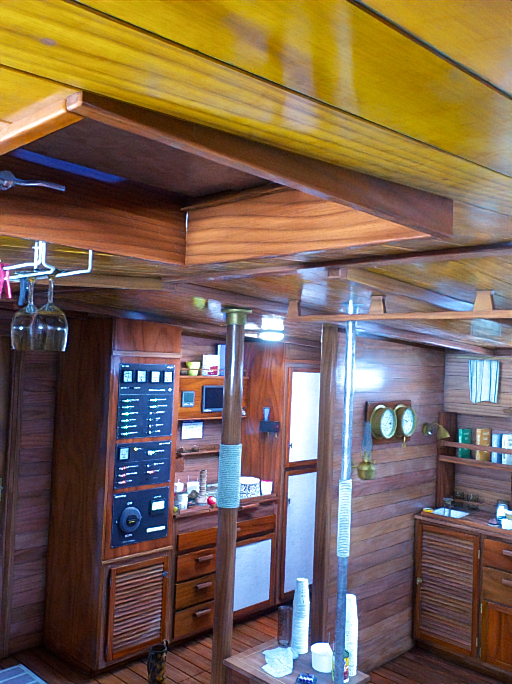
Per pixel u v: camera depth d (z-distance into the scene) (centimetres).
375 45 42.7
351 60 45.0
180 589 405.0
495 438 426.6
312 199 110.7
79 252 152.9
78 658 376.5
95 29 40.1
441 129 60.7
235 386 304.0
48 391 407.8
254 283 227.0
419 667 397.9
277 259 170.5
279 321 352.1
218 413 478.8
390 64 45.7
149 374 388.0
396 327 336.6
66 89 49.9
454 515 418.9
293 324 362.8
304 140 63.6
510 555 375.5
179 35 41.0
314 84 49.3
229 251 124.8
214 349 509.4
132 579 379.9
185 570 407.7
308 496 496.1
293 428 482.6
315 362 501.2
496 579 383.6
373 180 79.4
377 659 394.7
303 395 490.6
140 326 383.3
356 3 37.4
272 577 466.6
